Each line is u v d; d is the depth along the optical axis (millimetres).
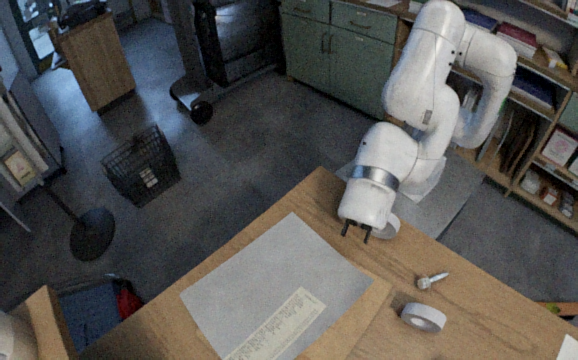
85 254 1151
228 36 1909
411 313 323
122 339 318
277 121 2005
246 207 1466
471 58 384
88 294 848
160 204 1472
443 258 438
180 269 1178
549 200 1190
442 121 359
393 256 454
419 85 352
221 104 2198
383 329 356
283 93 2274
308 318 375
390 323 362
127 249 1232
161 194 1527
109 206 1440
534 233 1180
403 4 1422
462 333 327
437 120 361
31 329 131
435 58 341
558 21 963
